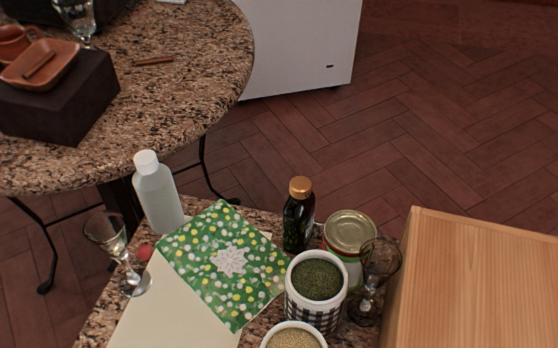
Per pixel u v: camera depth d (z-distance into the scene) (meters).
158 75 1.079
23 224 1.897
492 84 2.528
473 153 2.173
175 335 0.640
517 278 0.511
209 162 2.133
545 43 2.797
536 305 0.490
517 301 0.493
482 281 0.509
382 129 2.284
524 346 0.461
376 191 2.016
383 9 3.074
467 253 0.533
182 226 0.747
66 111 0.863
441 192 2.013
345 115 2.355
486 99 2.441
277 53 2.164
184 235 0.731
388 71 2.608
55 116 0.854
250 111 2.375
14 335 1.585
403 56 2.708
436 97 2.452
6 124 0.911
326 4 2.038
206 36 1.191
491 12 3.045
